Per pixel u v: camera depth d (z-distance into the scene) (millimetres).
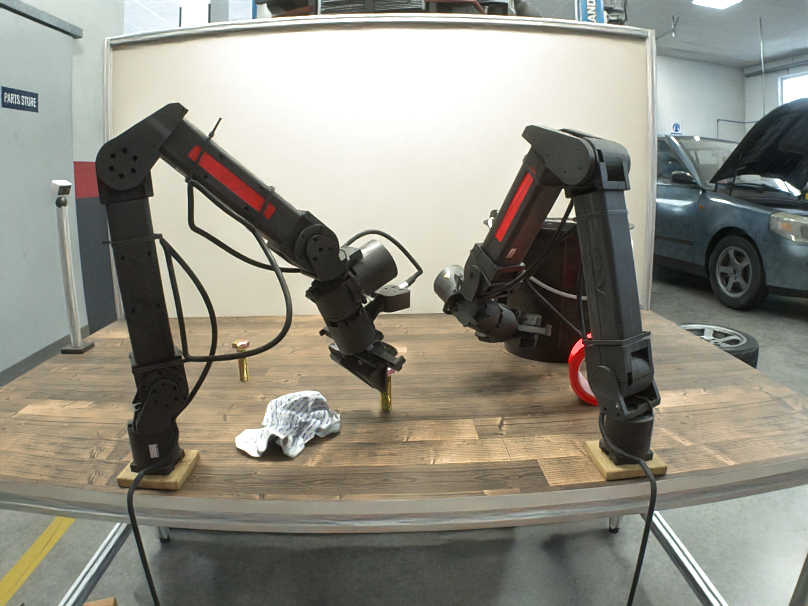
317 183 1371
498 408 842
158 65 1285
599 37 1310
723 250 4512
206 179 590
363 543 1594
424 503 600
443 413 829
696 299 4863
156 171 1345
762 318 4117
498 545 1571
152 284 578
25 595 1216
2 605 1164
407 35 1298
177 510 604
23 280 2486
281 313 1440
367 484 630
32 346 2557
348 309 713
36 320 2604
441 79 1325
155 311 585
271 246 675
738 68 10797
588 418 794
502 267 785
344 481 636
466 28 1298
